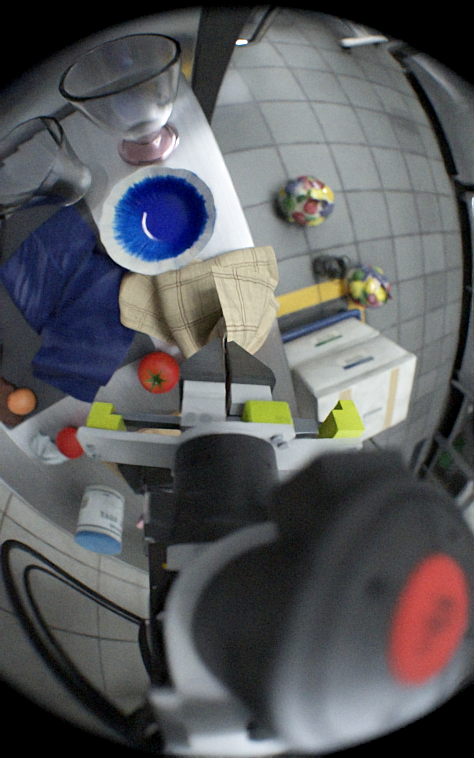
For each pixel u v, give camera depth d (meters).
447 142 0.611
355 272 1.069
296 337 1.136
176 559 0.076
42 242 0.209
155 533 0.085
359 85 0.452
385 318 1.368
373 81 0.398
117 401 0.364
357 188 0.905
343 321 1.124
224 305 0.184
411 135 0.652
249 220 0.957
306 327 1.137
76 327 0.284
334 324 1.128
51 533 0.362
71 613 0.259
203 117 0.171
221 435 0.109
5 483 0.289
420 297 1.329
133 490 0.457
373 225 1.032
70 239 0.220
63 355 0.286
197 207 0.221
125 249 0.216
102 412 0.127
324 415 0.813
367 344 0.924
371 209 0.978
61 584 0.296
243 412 0.130
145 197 0.208
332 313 1.287
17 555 0.239
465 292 1.372
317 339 1.068
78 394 0.336
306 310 1.252
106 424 0.122
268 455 0.112
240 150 0.752
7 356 0.271
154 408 0.385
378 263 1.161
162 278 0.243
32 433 0.358
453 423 2.445
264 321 0.331
